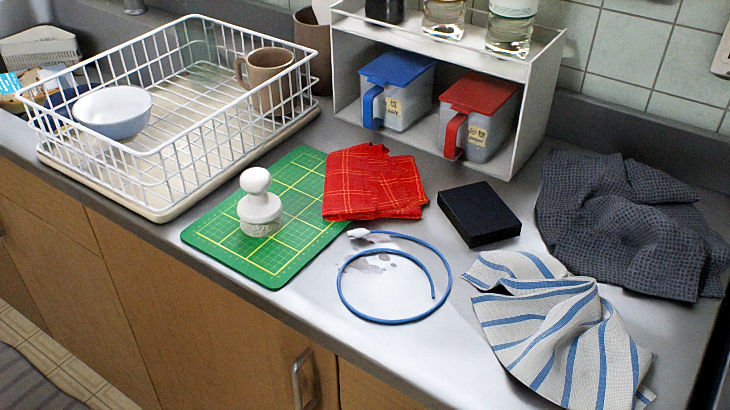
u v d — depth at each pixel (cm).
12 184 110.4
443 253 80.0
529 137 91.3
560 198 88.1
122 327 117.5
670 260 73.3
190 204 86.8
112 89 98.2
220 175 92.8
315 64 108.0
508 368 65.0
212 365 99.7
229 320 86.1
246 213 80.5
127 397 154.7
